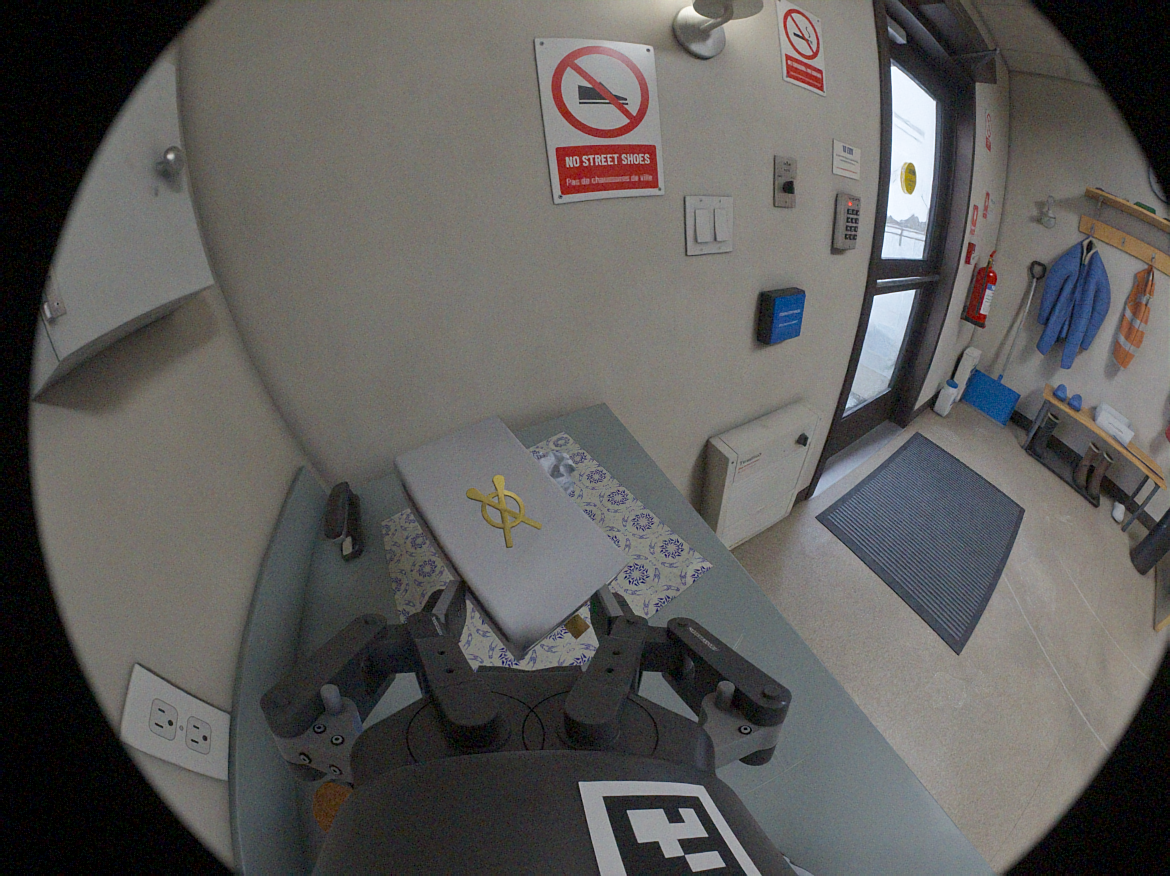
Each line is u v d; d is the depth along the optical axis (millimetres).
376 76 242
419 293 446
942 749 499
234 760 89
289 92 190
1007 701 498
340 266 367
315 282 358
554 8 271
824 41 401
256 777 97
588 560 156
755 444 872
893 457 1613
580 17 292
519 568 142
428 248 417
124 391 112
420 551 396
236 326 314
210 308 254
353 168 304
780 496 1119
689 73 399
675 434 846
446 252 433
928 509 1289
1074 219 743
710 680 86
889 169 662
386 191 345
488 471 173
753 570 1240
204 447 228
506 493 166
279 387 396
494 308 511
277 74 162
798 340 870
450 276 454
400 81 263
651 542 392
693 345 724
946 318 1391
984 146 823
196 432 217
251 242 275
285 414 419
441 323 485
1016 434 1567
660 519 420
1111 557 600
